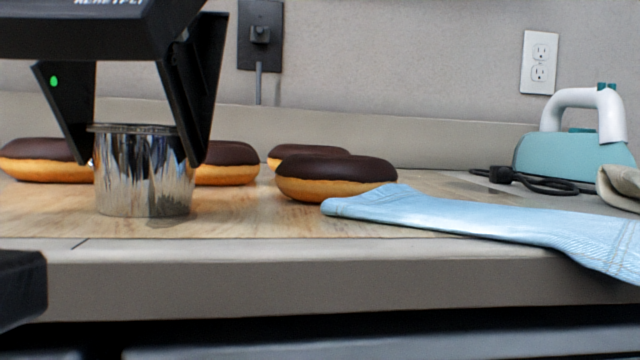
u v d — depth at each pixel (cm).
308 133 90.7
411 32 97.9
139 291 26.8
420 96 99.6
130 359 31.1
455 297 31.4
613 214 50.3
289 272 28.7
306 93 94.1
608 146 75.0
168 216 35.9
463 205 45.9
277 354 33.4
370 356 35.0
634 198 55.7
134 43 25.4
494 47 102.5
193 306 27.6
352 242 31.4
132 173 34.0
